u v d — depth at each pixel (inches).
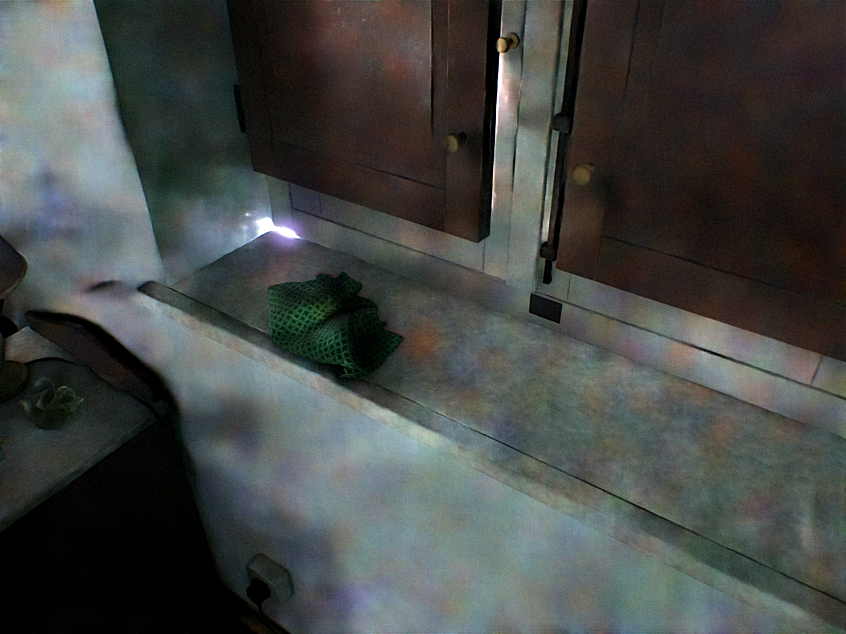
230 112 40.96
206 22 37.61
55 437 44.85
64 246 46.72
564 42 29.56
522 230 34.99
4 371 48.61
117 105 35.19
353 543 44.09
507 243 36.53
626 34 26.75
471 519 35.41
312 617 54.13
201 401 46.47
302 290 38.90
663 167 28.56
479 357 35.90
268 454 44.71
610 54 27.47
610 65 27.68
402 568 42.06
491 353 36.16
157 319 44.25
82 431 45.27
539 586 34.91
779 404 32.17
